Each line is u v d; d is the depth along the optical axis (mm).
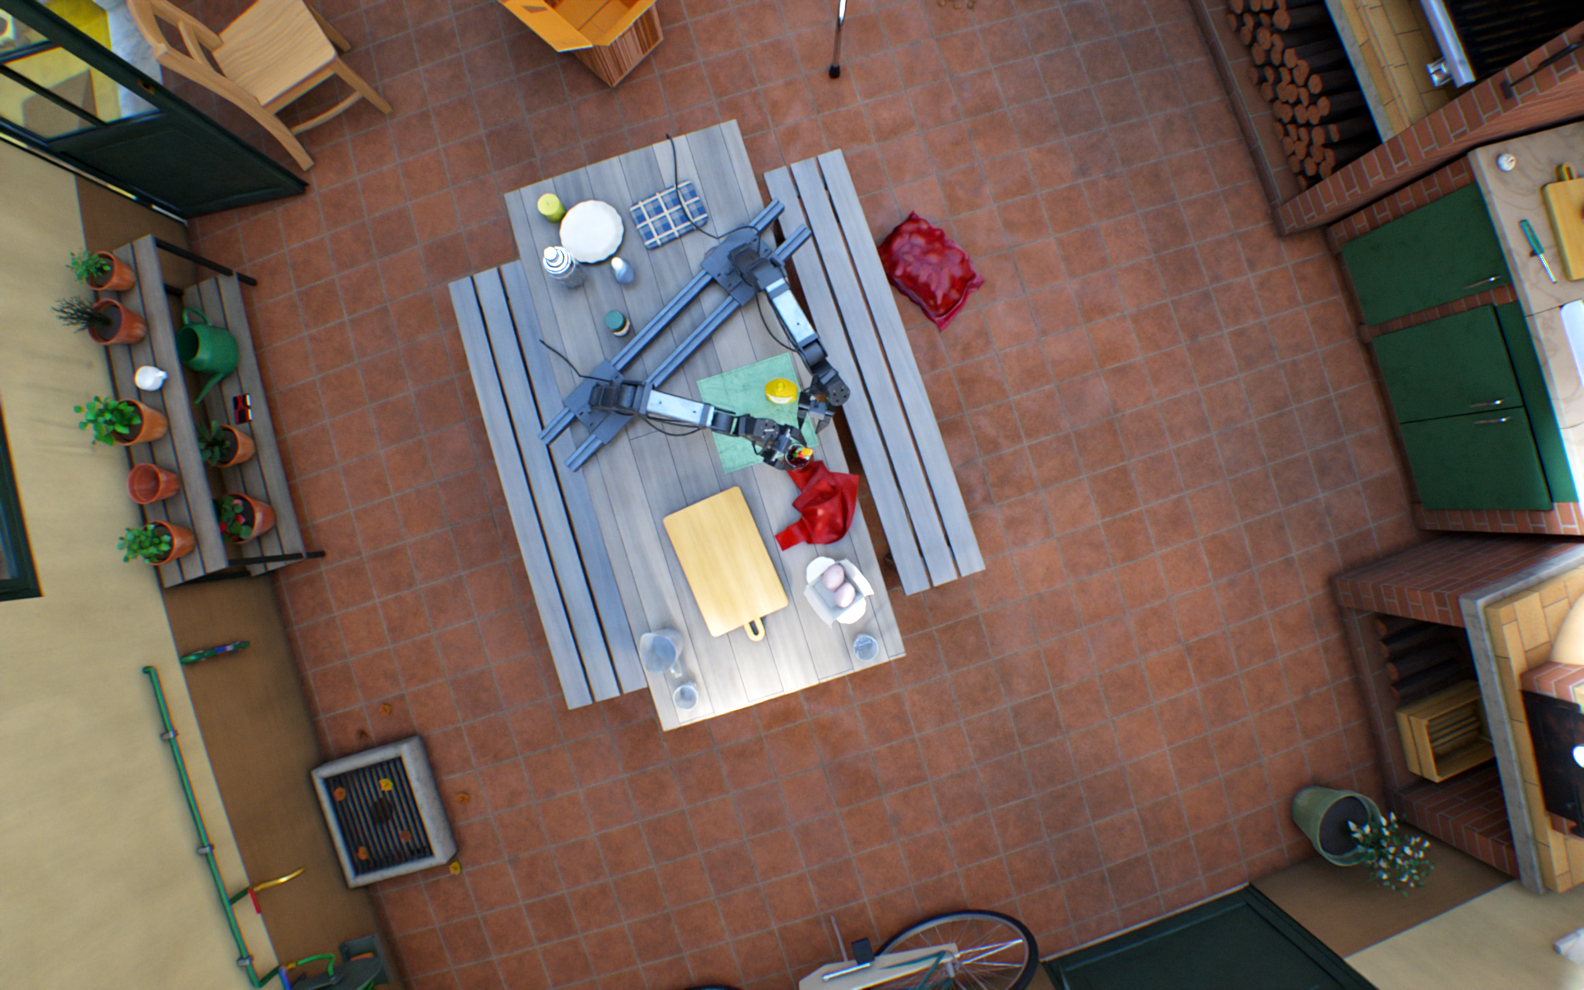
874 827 3091
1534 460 2441
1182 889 3084
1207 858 3088
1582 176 2285
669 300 2395
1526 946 2175
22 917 1671
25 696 1882
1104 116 3177
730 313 2363
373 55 3181
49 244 2360
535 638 3110
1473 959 2221
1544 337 2268
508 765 3095
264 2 2714
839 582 2250
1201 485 3133
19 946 1637
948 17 3188
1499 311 2439
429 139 3169
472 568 3118
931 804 3094
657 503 2377
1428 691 3049
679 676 2362
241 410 2972
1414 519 3130
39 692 1928
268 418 2979
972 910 3001
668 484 2379
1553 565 2343
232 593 2857
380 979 2802
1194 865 3087
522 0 2816
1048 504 3129
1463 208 2425
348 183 3164
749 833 3089
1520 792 2306
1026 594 3119
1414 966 2300
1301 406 3143
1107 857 3088
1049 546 3124
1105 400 3142
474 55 3181
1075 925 3079
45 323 2278
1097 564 3123
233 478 2967
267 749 2780
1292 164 3080
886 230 3160
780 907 3080
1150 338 3150
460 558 3119
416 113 3173
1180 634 3115
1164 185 3169
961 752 3100
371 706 3100
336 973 2532
